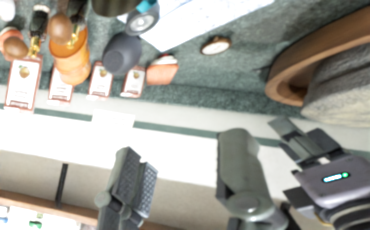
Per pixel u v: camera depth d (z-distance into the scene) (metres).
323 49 0.350
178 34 0.425
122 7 0.297
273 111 0.606
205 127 0.657
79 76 0.553
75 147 0.745
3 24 0.518
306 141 0.257
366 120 0.398
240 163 0.098
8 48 0.431
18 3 0.440
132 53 0.457
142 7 0.290
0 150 0.805
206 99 0.639
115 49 0.465
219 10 0.356
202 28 0.397
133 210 0.157
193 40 0.452
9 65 0.738
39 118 0.764
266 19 0.369
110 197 0.145
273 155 0.625
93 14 0.432
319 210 0.233
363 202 0.202
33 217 0.700
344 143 0.589
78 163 0.747
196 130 0.663
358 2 0.312
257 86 0.581
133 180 0.152
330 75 0.384
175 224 0.695
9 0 0.409
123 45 0.455
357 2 0.312
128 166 0.152
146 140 0.695
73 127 0.741
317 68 0.417
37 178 0.783
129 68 0.488
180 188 0.684
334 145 0.273
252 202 0.086
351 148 0.586
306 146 0.254
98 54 0.570
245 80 0.563
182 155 0.676
